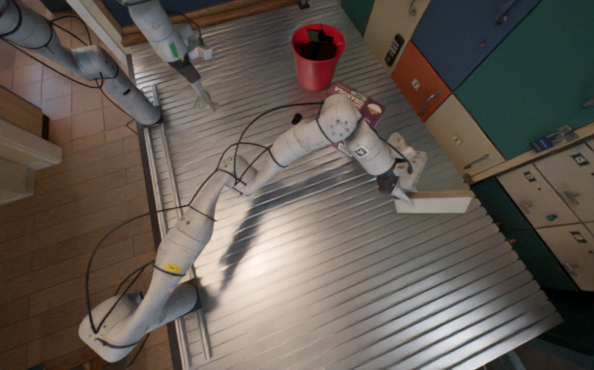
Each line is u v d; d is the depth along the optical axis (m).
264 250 0.788
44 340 1.433
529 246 0.997
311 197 0.857
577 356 0.670
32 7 2.633
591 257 0.801
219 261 0.776
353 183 0.877
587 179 0.742
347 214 0.832
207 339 0.687
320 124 0.414
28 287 1.546
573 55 0.566
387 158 0.472
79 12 1.066
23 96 2.152
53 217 1.722
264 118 1.005
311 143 0.452
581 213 0.786
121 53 1.292
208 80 1.080
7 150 1.616
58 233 1.678
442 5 0.839
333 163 0.909
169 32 0.482
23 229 1.690
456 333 0.697
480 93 0.814
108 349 0.394
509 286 0.741
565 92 0.602
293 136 0.459
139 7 0.434
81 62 0.658
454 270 0.760
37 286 1.547
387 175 0.505
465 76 0.846
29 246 1.645
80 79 2.224
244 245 0.795
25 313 1.489
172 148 0.940
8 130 1.563
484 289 0.746
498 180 1.046
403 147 0.458
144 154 0.934
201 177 0.891
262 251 0.787
